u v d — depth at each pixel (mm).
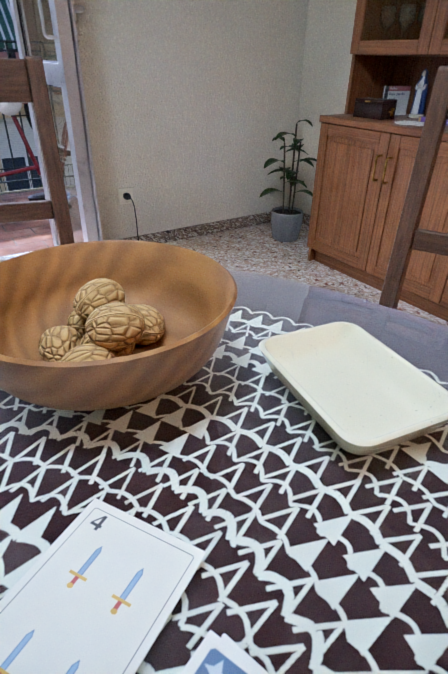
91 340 276
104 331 269
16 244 2620
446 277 1826
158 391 246
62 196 992
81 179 1641
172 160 2497
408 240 879
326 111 2648
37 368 212
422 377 275
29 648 163
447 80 765
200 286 332
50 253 336
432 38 1741
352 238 2171
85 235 1765
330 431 245
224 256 2522
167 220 2641
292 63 2654
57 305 341
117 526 207
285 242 2736
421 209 861
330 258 2393
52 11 1406
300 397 266
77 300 292
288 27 2540
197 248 2620
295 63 2665
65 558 193
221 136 2601
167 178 2526
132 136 2318
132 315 274
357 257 2183
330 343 326
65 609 175
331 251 2305
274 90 2665
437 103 784
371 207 2030
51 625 170
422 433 249
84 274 351
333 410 272
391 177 1905
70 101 1512
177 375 246
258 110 2663
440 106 782
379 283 2172
